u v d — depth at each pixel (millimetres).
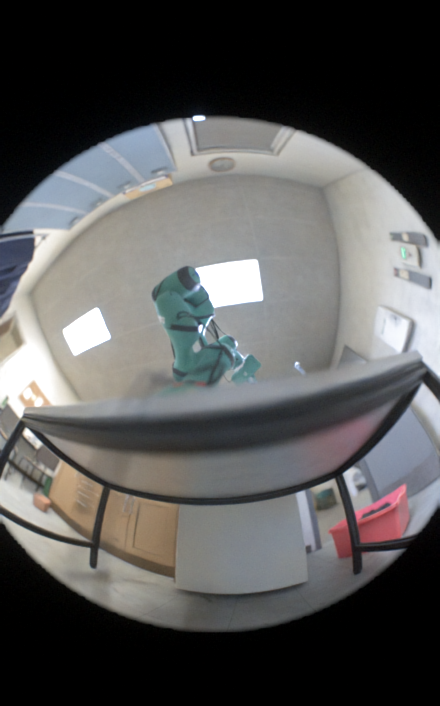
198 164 420
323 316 1837
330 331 1967
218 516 593
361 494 2074
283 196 818
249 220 1137
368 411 135
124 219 990
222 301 1791
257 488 457
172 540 549
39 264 741
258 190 814
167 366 2371
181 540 470
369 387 140
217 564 327
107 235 1084
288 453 259
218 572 278
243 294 1732
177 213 1065
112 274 1464
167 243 1318
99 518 414
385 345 967
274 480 396
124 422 181
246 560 329
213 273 1577
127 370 2404
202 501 566
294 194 752
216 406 169
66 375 2462
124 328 1962
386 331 834
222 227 1217
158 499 575
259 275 1572
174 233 1243
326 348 2157
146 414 178
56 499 591
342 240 963
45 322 1651
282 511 537
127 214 948
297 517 475
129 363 2324
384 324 839
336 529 361
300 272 1500
